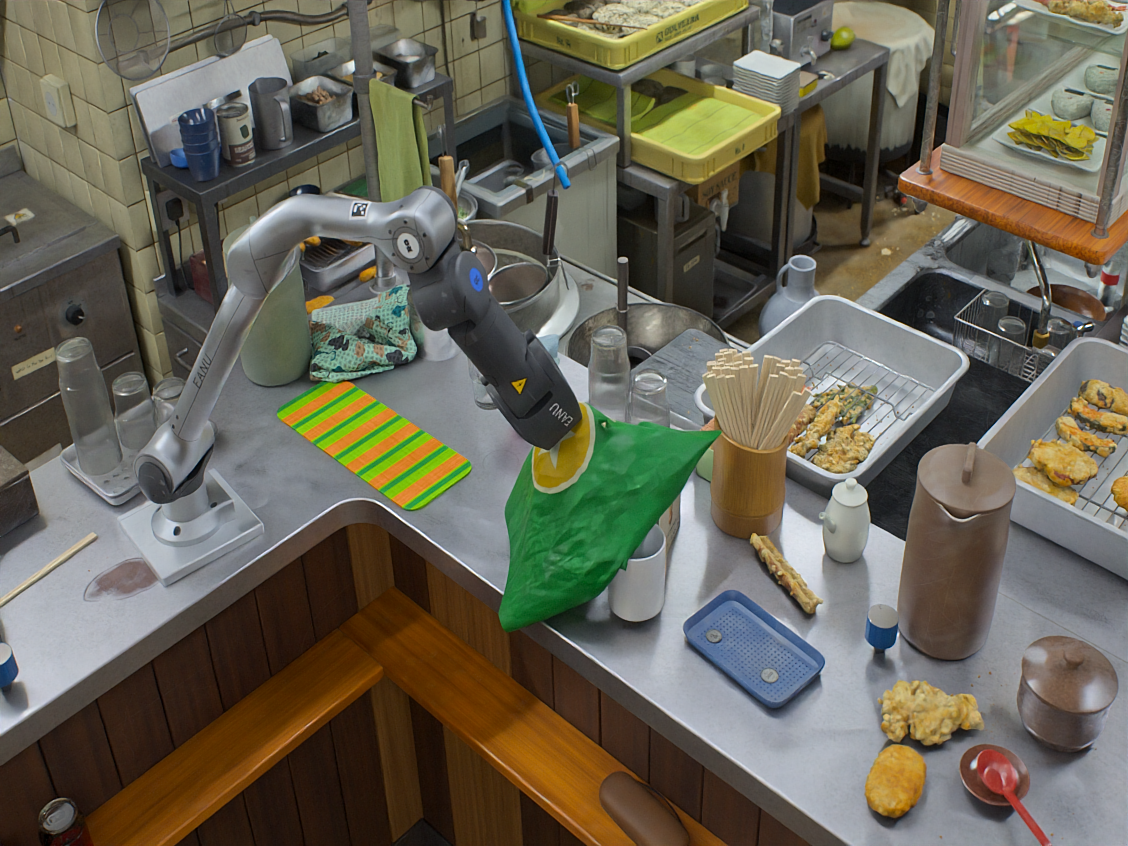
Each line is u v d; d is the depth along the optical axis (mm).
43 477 1875
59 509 1815
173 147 2786
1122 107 1833
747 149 3477
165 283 2964
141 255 2916
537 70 3727
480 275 1408
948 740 1435
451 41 3431
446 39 3414
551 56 3465
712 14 3552
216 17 2857
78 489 1850
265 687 1991
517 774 1844
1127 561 1595
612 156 3394
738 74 3682
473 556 1707
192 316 2895
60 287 2829
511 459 1868
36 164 3153
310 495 1820
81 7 2629
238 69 2886
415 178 2079
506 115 3607
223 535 1734
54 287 2818
